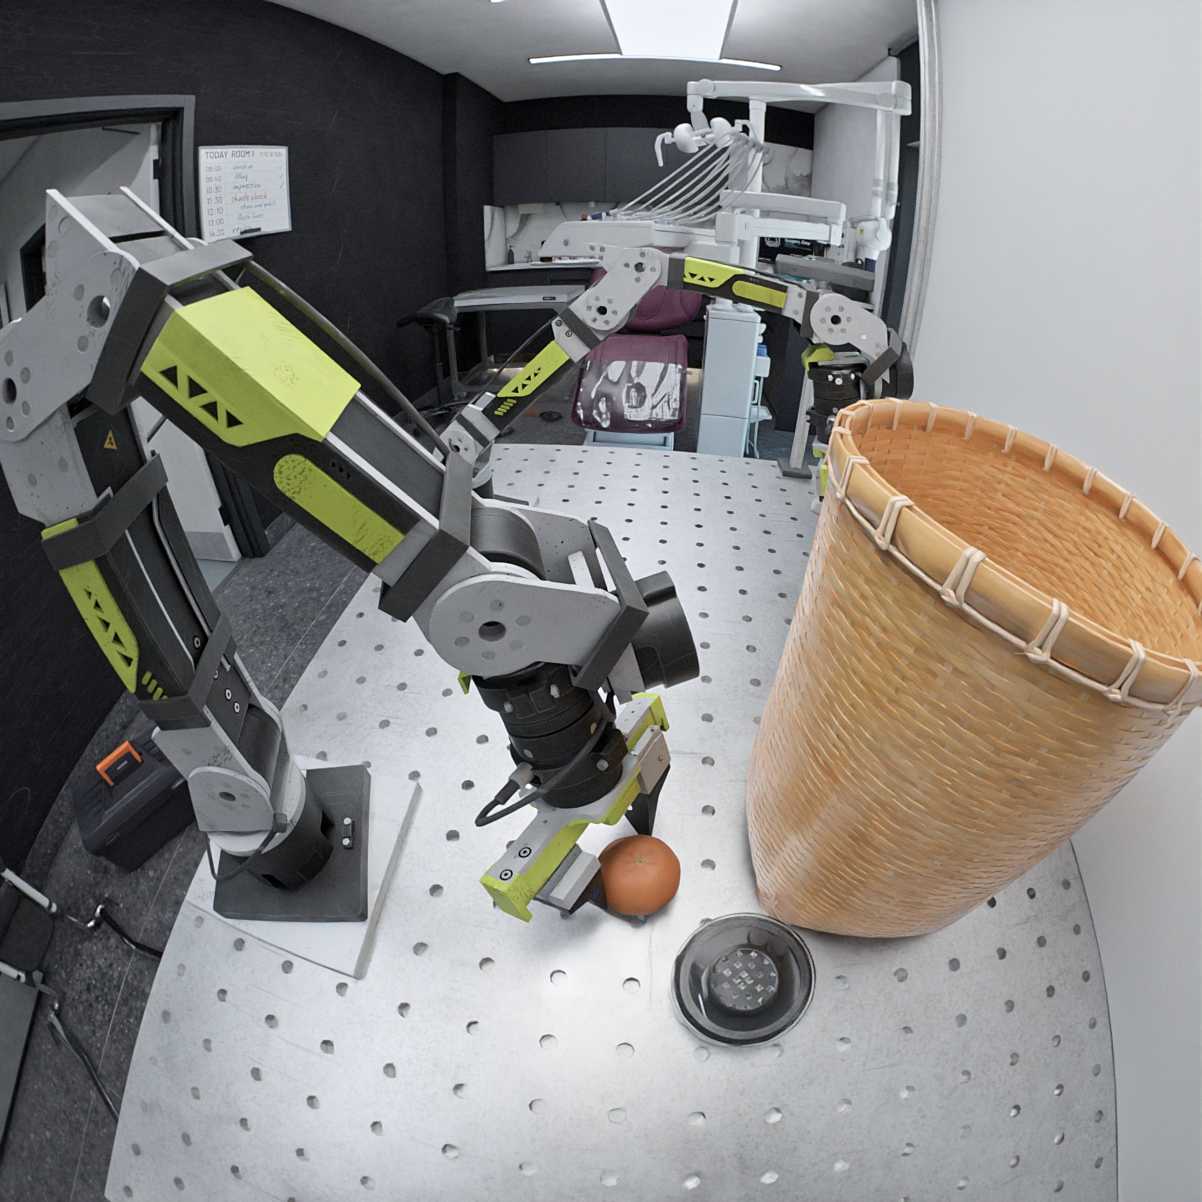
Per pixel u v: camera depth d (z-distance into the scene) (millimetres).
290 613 1747
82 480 127
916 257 659
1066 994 234
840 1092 227
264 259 1585
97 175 753
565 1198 174
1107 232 250
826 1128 205
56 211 58
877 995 283
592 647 240
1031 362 452
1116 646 111
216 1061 201
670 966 318
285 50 969
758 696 523
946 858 205
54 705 921
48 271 70
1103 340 315
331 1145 177
